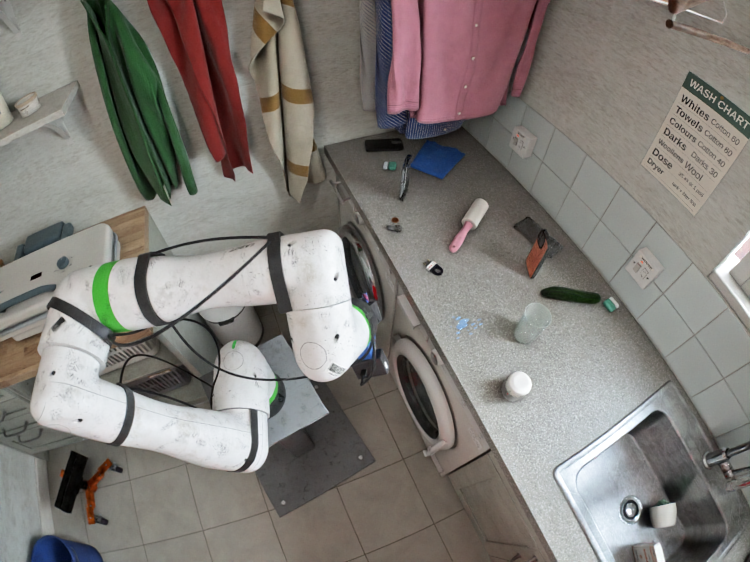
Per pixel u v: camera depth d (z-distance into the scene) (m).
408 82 0.919
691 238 0.748
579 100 0.941
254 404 0.774
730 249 0.646
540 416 0.834
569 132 1.029
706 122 0.604
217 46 0.888
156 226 1.373
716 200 0.649
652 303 0.923
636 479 0.868
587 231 1.098
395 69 0.862
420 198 1.261
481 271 1.086
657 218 0.834
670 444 0.809
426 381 1.153
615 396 0.857
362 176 1.323
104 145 1.026
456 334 0.965
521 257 1.122
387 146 1.421
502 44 0.898
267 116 1.146
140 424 0.526
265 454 0.756
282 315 2.026
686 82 0.610
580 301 1.010
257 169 1.402
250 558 1.311
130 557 1.236
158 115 0.941
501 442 0.800
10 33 0.593
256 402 0.780
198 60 0.878
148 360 1.310
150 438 0.542
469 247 1.139
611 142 0.895
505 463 0.771
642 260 0.876
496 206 1.252
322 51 1.125
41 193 1.012
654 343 0.950
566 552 0.642
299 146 1.247
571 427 0.815
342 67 1.203
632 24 0.668
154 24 0.821
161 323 0.541
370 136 1.478
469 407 0.879
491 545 1.153
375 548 1.367
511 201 1.271
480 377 0.895
